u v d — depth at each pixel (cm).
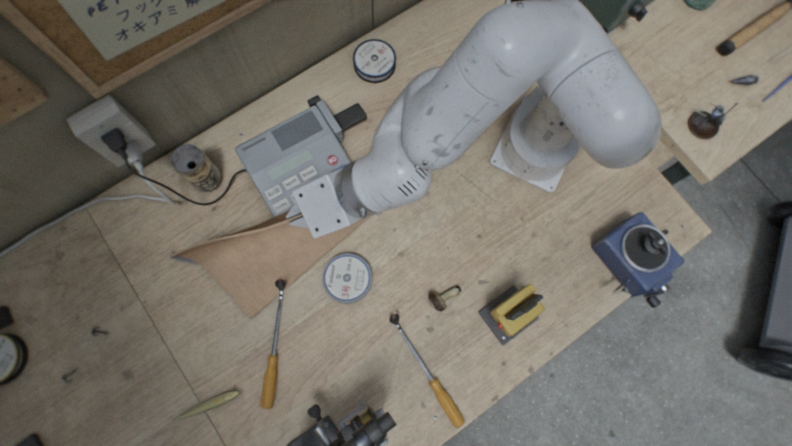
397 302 86.4
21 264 86.5
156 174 91.2
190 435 80.3
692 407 153.9
